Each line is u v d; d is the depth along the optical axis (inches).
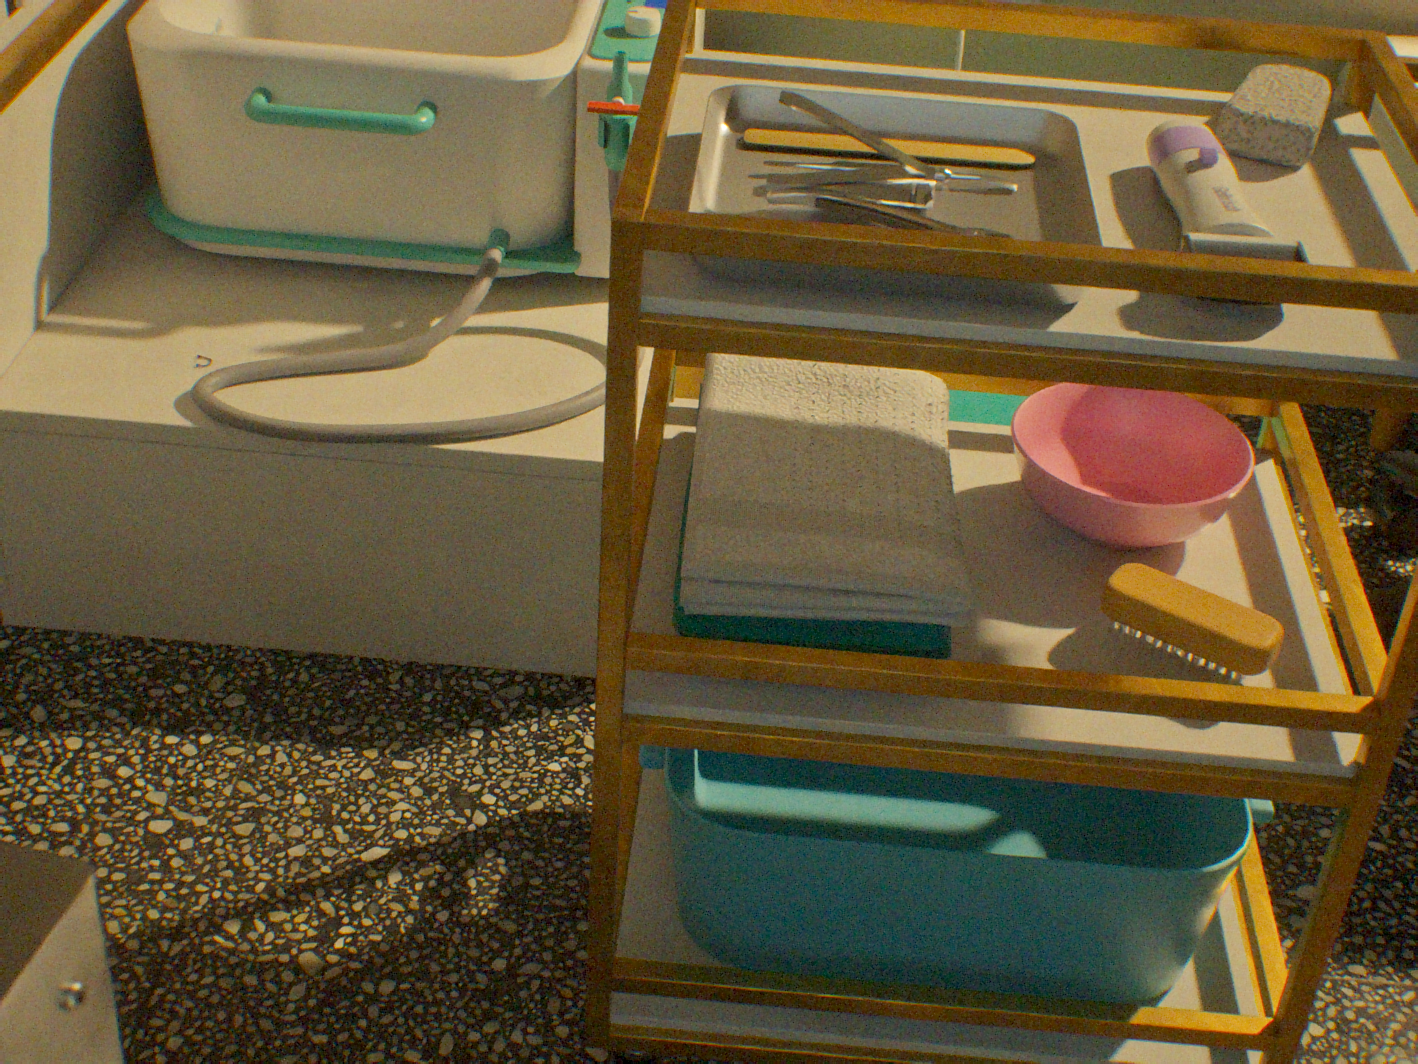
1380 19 81.06
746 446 43.24
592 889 41.92
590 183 62.09
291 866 52.98
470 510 57.31
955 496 46.38
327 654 60.59
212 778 55.66
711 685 39.98
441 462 56.46
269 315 61.97
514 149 61.01
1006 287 34.47
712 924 44.96
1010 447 48.37
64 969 18.26
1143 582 41.56
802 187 37.96
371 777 56.10
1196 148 38.47
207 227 63.30
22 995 17.53
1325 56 43.23
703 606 39.10
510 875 53.20
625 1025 44.61
